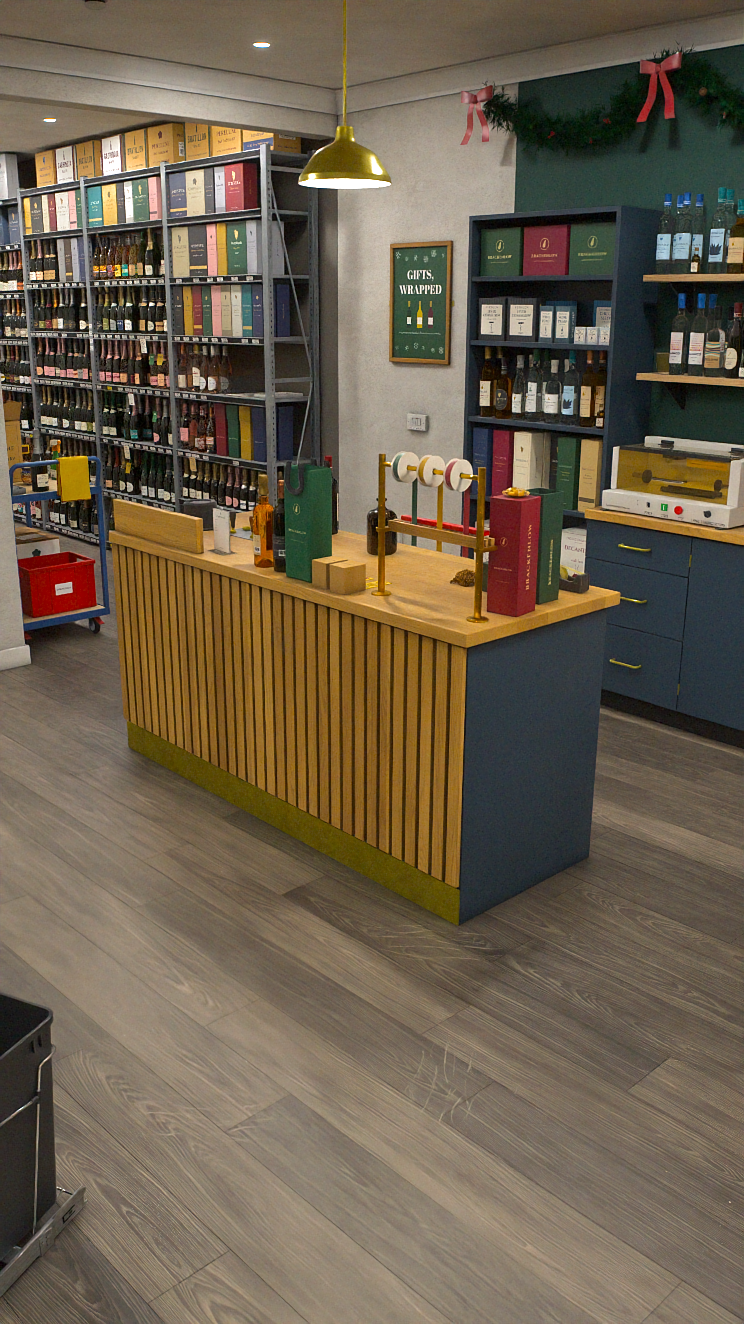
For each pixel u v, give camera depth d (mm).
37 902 3400
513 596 3134
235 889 3490
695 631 4609
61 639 6105
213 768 4141
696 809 4067
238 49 5100
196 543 3925
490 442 5491
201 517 4346
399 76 5672
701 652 4608
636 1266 2098
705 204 4701
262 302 6435
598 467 5028
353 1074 2643
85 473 5798
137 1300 2017
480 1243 2154
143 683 4384
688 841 3821
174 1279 2064
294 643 3600
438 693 3130
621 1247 2143
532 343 5127
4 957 3107
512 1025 2829
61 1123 2468
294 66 5466
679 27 4525
